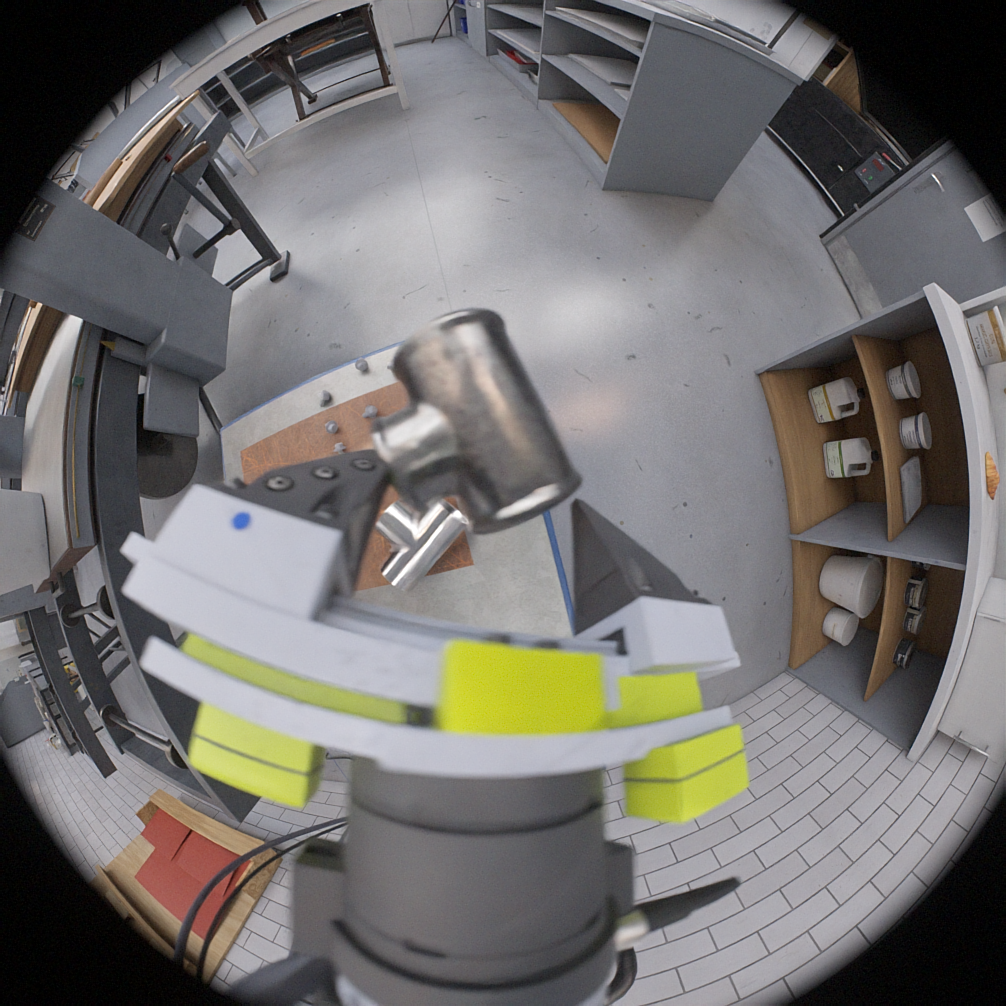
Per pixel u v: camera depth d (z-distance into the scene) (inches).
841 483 37.40
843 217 26.24
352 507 2.73
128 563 11.68
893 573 20.87
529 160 36.27
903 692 17.19
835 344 23.81
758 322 38.07
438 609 14.39
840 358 30.88
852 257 30.84
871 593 28.19
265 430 13.91
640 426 38.61
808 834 11.31
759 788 21.99
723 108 13.84
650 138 23.59
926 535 16.33
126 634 9.81
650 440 38.70
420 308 37.59
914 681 16.75
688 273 37.66
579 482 4.32
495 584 14.37
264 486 2.39
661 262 37.56
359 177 35.84
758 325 38.09
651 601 3.12
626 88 19.59
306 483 2.73
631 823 25.81
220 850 13.94
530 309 37.81
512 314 37.81
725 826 19.25
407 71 32.53
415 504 4.23
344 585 2.77
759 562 39.63
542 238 37.27
